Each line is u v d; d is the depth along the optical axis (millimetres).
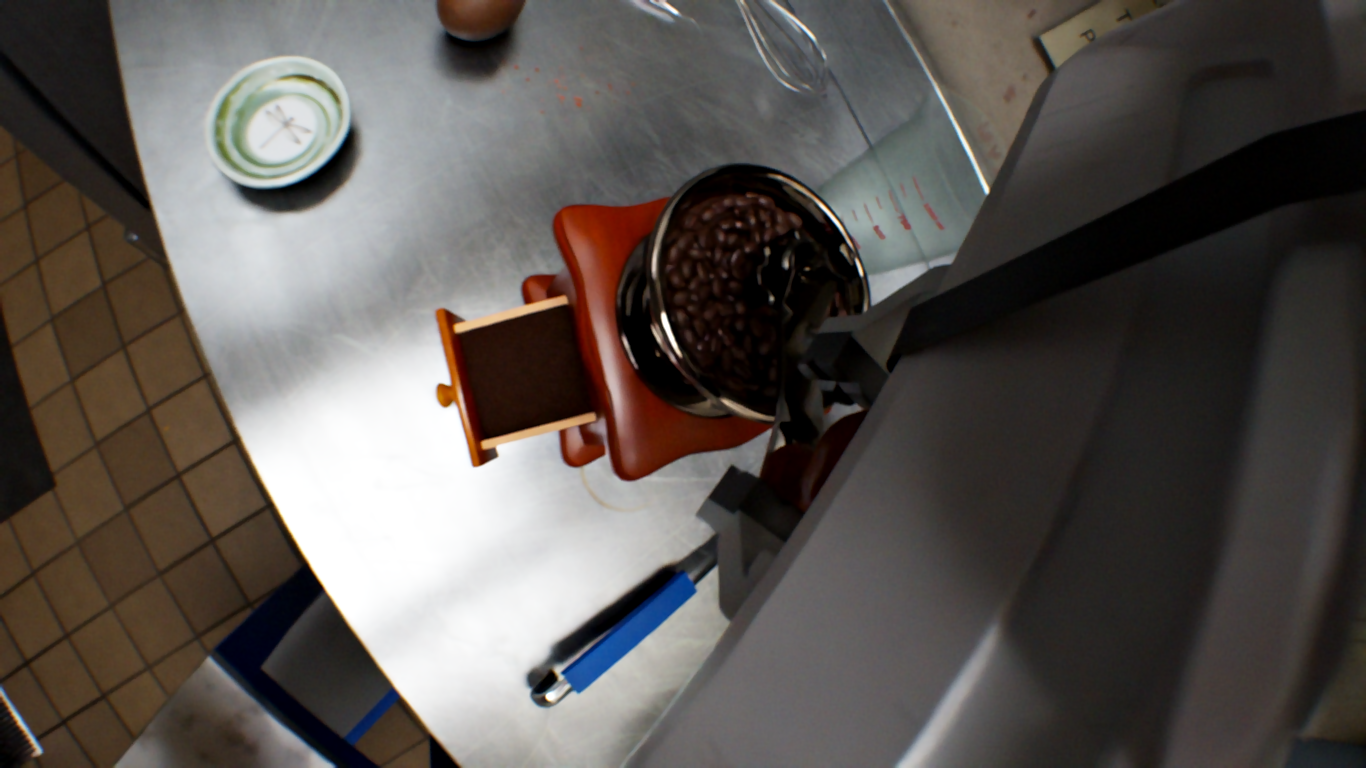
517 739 307
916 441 68
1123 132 65
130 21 220
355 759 360
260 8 266
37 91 281
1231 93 51
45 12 219
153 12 228
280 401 269
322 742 341
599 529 348
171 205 241
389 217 305
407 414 302
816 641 60
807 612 64
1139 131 62
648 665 352
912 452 67
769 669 62
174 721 272
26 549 652
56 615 670
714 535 384
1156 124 59
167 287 865
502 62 345
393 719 994
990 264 76
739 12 448
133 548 785
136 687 738
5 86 236
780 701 58
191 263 247
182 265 244
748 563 96
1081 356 53
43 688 620
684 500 376
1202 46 55
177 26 238
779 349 166
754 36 452
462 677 298
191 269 247
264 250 269
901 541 60
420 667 288
